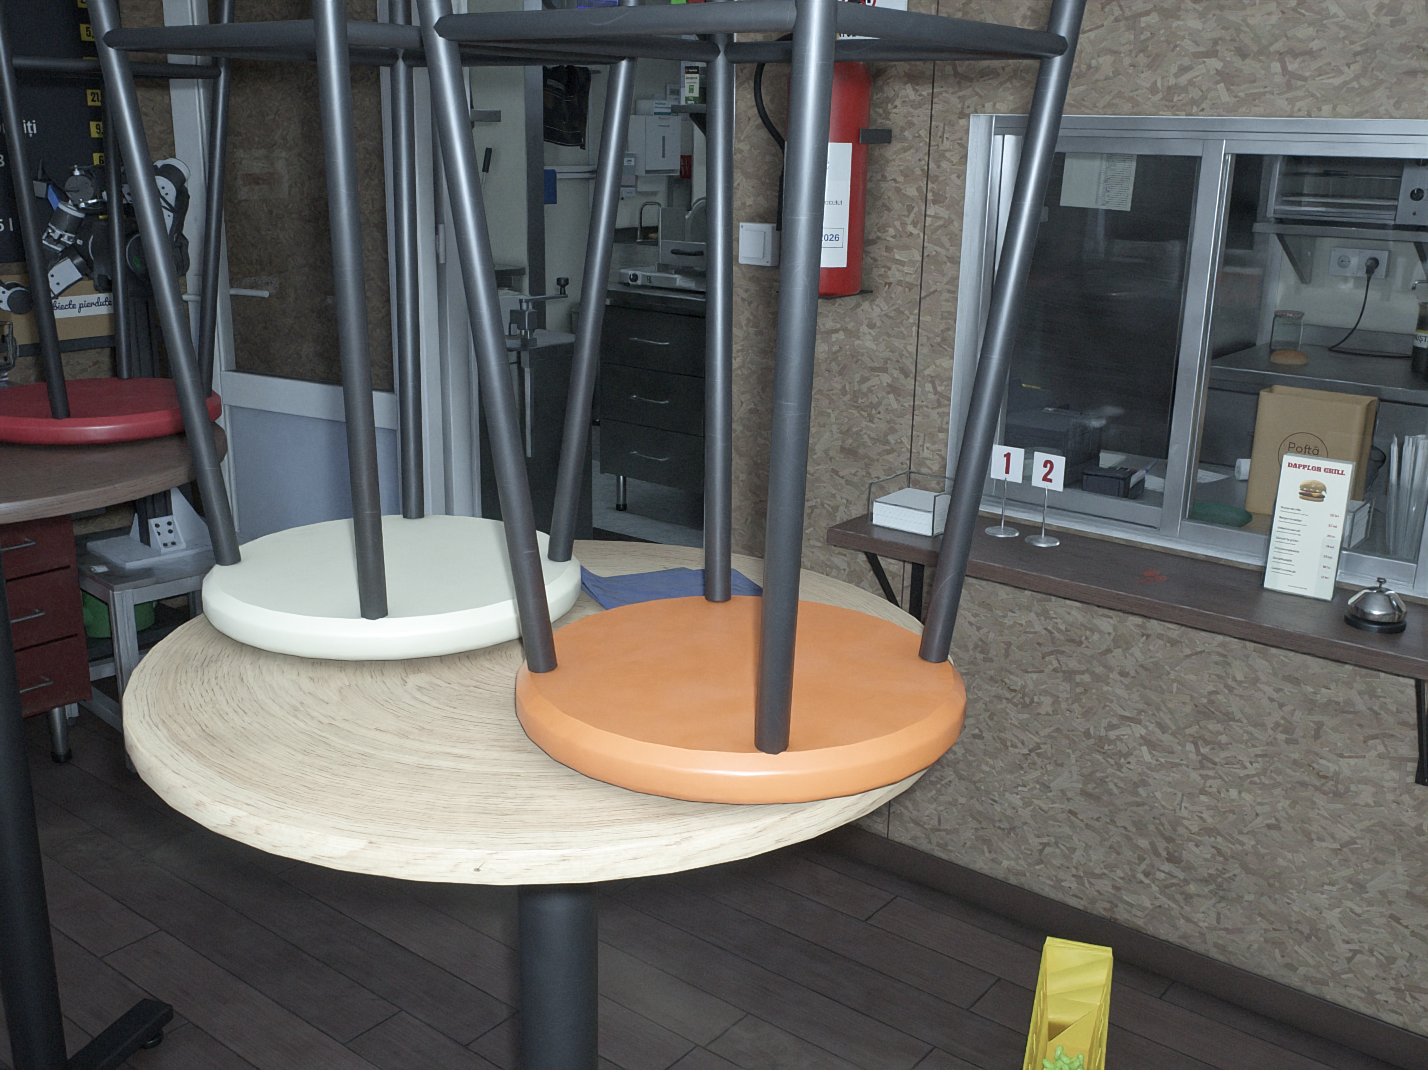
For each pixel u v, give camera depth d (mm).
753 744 893
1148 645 2439
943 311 2549
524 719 971
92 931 2618
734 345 2862
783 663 855
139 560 3225
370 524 1070
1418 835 2223
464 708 1038
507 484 960
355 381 1023
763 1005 2441
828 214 2485
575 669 1009
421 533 1334
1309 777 2312
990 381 981
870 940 2644
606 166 1164
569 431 1224
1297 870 2358
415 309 1351
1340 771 2278
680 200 7722
